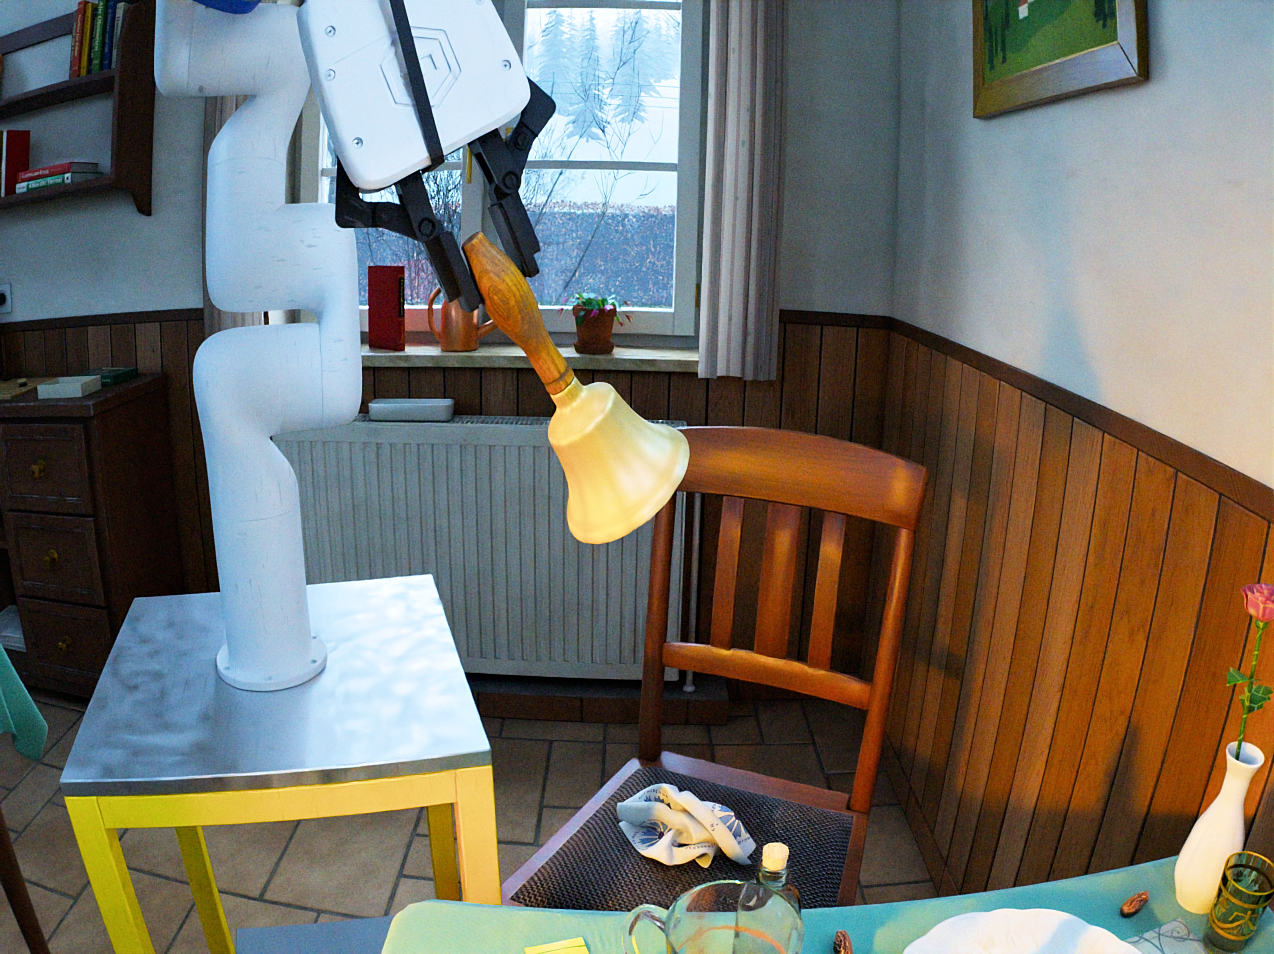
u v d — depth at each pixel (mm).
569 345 2344
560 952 513
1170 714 876
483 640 2224
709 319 2101
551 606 2204
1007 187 1414
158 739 676
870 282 2158
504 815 1873
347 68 370
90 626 1927
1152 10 873
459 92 393
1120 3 917
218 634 886
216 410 725
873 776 1149
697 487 1239
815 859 1036
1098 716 1058
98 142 2023
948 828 1601
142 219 2083
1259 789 679
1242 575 754
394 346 2203
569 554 2171
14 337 2139
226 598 782
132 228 2087
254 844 1662
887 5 1990
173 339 2158
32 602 1905
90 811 602
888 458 1130
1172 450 906
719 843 1007
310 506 2134
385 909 1540
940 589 1759
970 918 510
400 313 2178
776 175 1982
